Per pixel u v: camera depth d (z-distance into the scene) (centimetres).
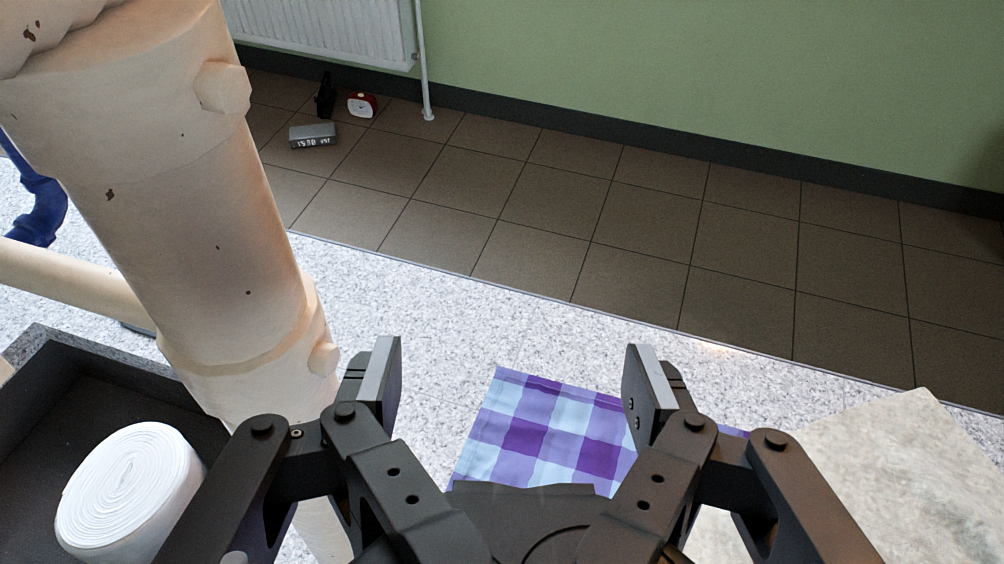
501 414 57.6
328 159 219.8
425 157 220.7
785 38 182.2
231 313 21.9
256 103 241.5
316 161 219.1
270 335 23.7
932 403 58.3
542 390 59.2
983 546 48.9
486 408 58.0
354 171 215.7
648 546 11.3
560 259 189.7
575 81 214.2
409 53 215.8
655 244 193.8
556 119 226.9
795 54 184.5
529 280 184.3
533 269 187.0
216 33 16.7
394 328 63.9
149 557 56.1
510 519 12.9
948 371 164.5
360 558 11.9
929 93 180.3
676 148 219.5
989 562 48.5
